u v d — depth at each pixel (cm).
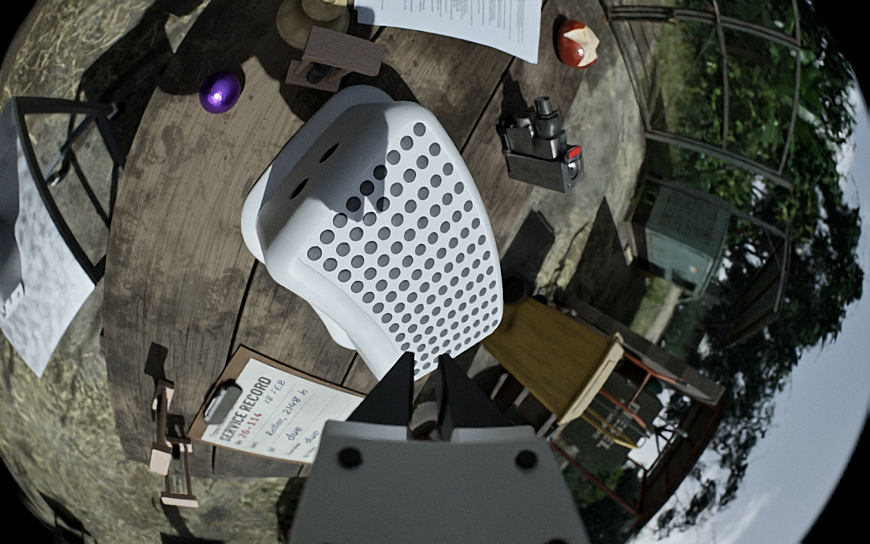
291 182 25.0
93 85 38.2
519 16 33.1
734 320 310.2
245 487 143.3
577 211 221.7
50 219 17.0
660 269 338.2
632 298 481.0
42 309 17.5
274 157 27.3
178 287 25.7
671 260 291.0
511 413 233.4
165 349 26.4
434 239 26.8
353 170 20.4
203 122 21.4
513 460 6.4
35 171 12.5
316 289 22.2
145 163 19.1
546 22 37.9
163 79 16.7
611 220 273.2
